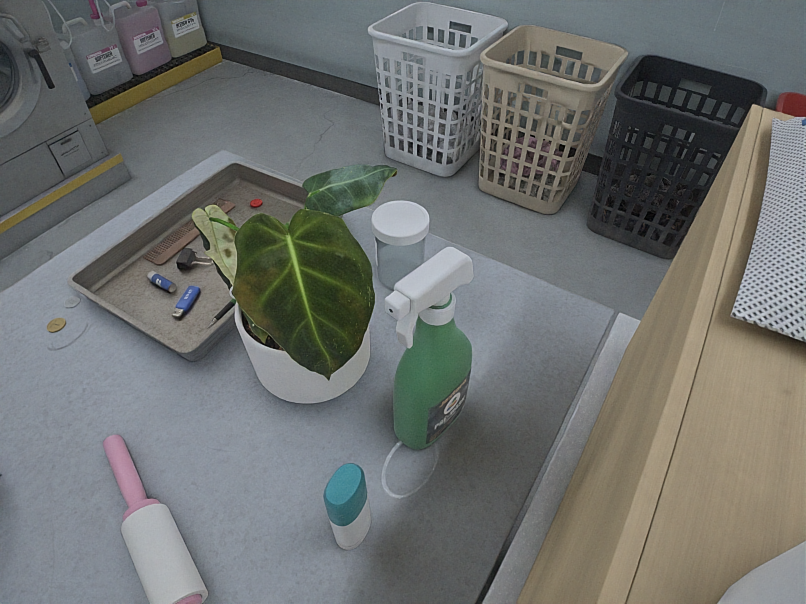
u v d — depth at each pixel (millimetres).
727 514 189
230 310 672
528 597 389
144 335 692
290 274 465
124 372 651
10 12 1776
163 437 590
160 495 543
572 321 714
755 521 187
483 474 563
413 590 483
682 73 1986
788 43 1761
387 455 578
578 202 2375
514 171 2304
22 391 629
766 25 1765
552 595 275
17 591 472
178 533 490
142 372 651
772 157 338
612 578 175
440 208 2334
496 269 783
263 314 483
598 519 250
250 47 3272
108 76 2887
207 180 872
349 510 433
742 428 214
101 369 654
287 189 880
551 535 458
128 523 479
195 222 484
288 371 554
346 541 486
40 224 2184
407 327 420
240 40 3280
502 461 574
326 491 429
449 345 476
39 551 499
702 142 1704
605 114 2316
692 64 1952
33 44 1891
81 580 482
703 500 193
